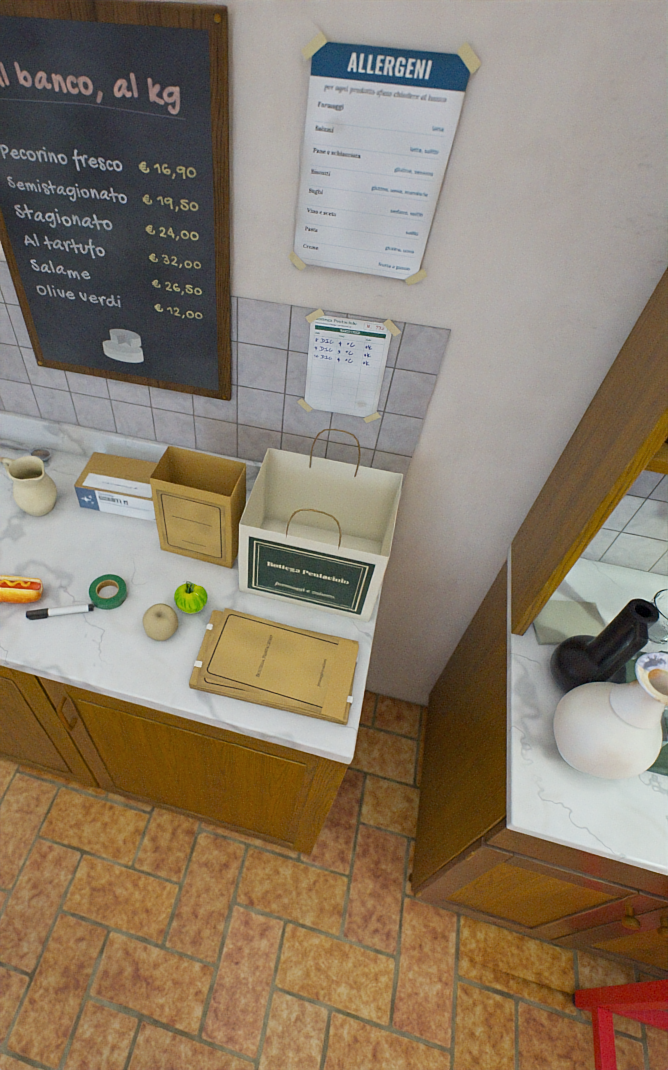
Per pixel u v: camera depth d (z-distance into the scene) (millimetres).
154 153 941
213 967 1604
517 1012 1549
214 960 1612
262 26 802
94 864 1756
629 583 1302
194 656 1183
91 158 973
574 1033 1522
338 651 1164
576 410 1093
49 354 1316
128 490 1363
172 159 940
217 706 1117
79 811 1847
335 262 1002
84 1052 1492
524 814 1001
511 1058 1491
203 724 1148
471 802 1270
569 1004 1558
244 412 1305
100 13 823
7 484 1480
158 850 1780
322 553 1105
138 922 1665
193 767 1371
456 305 1011
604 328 972
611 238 875
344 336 1099
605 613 1253
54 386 1406
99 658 1179
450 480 1297
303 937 1646
